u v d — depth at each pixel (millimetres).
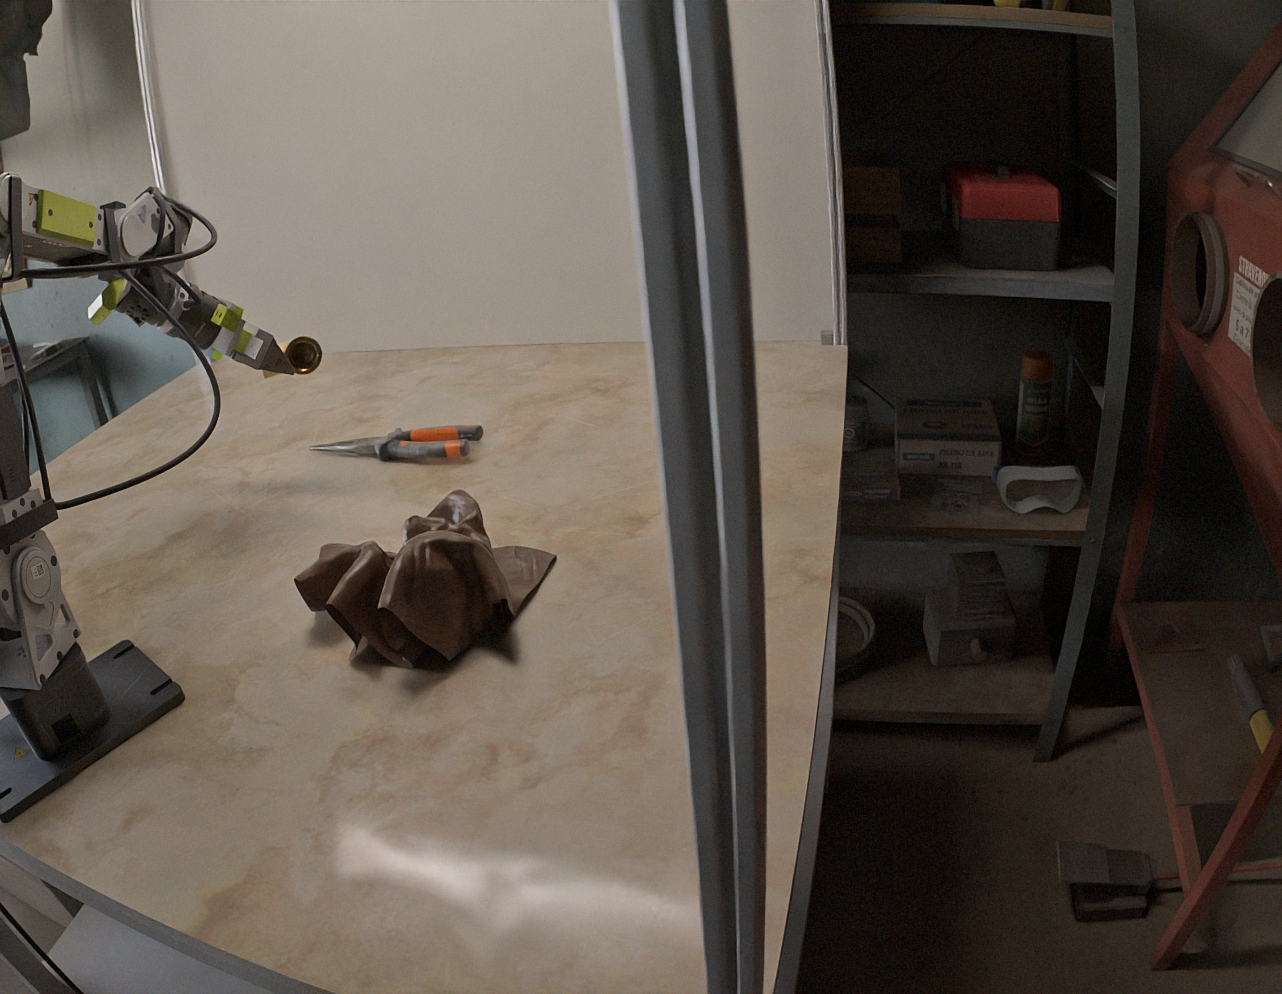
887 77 1470
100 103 1898
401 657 666
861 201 1284
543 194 1241
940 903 1318
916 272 1274
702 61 148
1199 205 1157
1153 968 1061
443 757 567
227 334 817
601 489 900
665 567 758
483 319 1360
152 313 774
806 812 1287
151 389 2302
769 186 1159
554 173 1222
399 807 525
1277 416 875
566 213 1247
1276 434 916
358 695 633
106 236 661
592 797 525
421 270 1345
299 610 745
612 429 1033
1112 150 1404
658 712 592
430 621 648
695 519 195
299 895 456
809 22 1036
